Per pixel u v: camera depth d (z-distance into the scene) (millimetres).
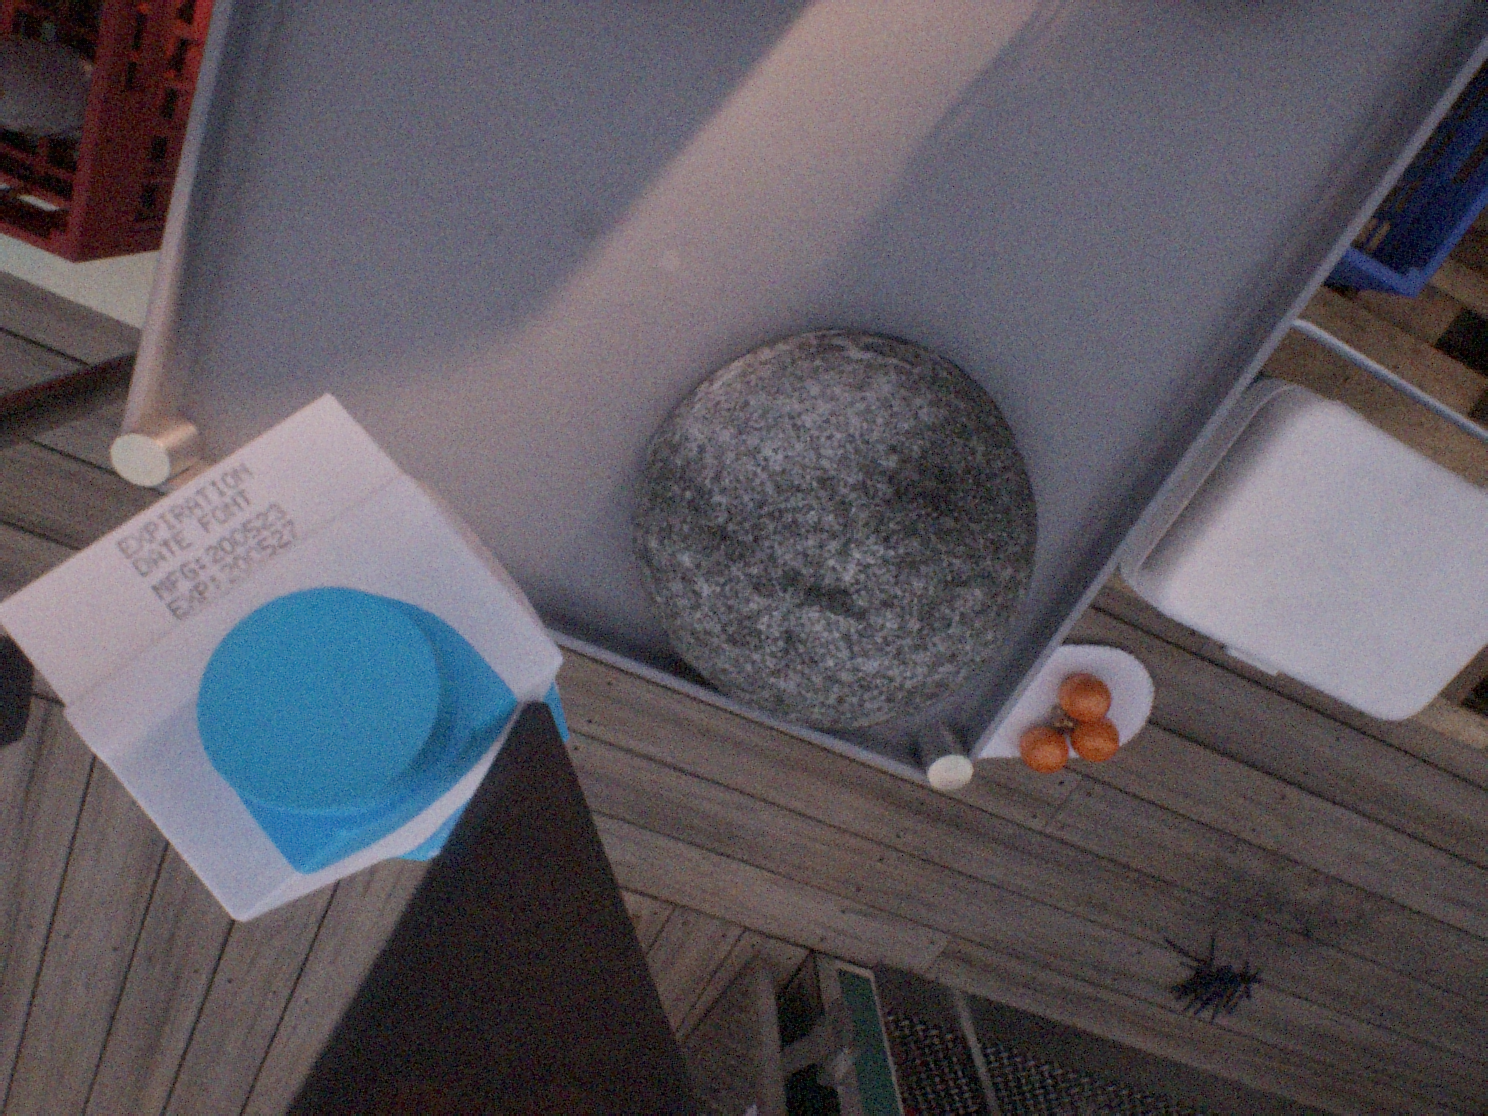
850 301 402
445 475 427
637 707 1492
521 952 61
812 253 392
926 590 355
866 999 1706
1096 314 410
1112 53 365
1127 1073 1953
